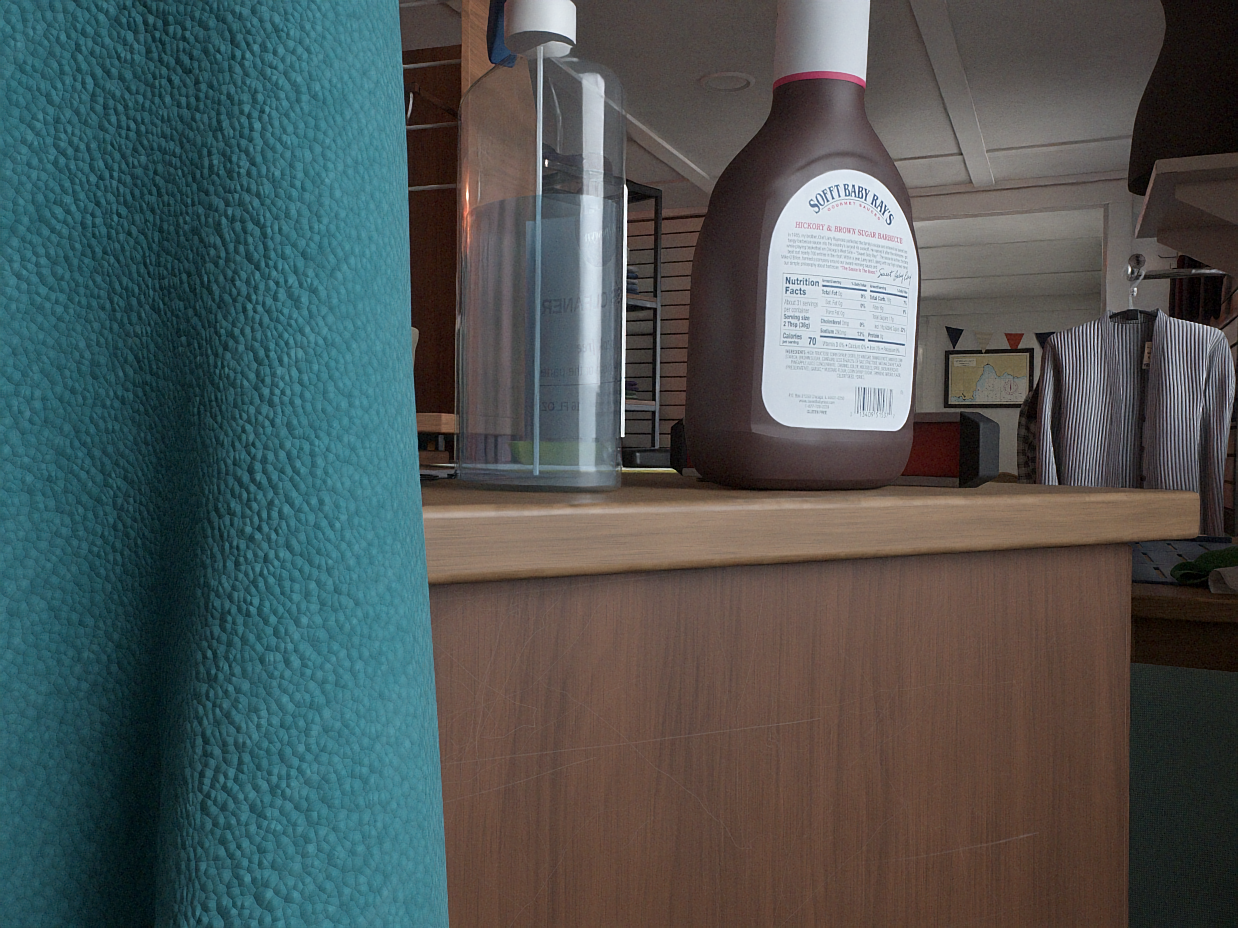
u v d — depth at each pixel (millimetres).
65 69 132
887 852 438
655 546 356
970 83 3695
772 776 404
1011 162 4691
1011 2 3037
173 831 122
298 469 126
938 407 8698
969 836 464
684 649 381
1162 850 1065
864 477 468
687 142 4423
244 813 121
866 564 428
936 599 451
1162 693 1066
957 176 4932
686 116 4079
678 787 381
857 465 463
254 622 123
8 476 133
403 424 135
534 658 349
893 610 437
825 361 452
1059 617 495
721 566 376
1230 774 1043
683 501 366
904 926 443
